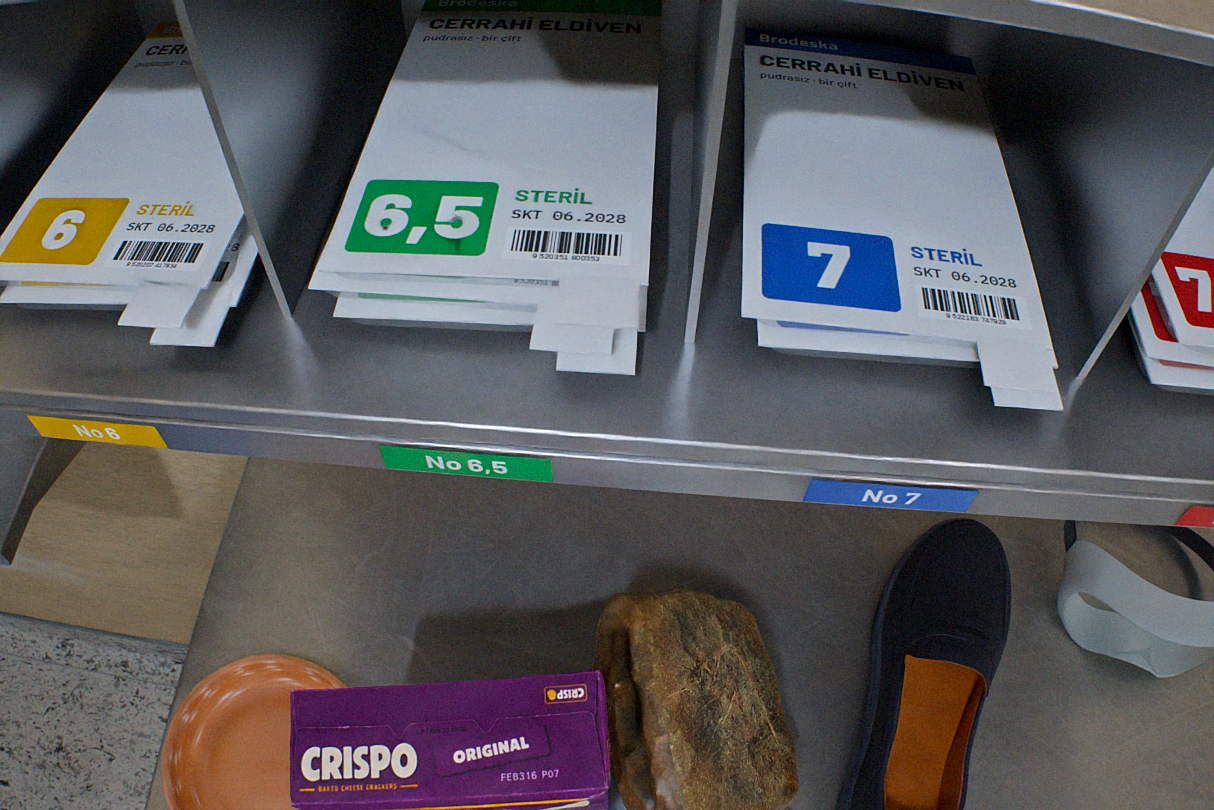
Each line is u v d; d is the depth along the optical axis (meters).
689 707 0.546
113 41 0.466
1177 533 0.734
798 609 0.705
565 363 0.350
